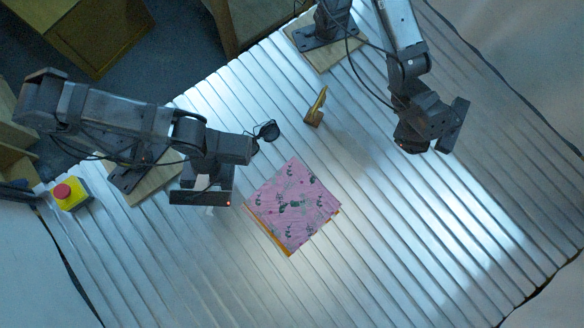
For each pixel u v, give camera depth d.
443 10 1.089
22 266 0.792
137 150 0.853
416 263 0.927
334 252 0.936
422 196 0.969
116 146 0.788
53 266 0.891
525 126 1.014
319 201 0.966
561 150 0.996
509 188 0.972
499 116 1.023
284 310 0.914
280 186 0.978
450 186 0.975
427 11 1.110
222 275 0.937
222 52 2.070
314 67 1.058
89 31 1.784
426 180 0.980
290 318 0.909
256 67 1.070
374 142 1.015
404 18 0.656
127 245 0.948
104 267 0.937
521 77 0.994
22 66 2.064
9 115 1.798
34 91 0.599
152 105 0.615
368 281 0.917
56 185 0.909
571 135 0.979
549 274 0.916
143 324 0.899
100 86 2.027
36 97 0.598
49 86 0.575
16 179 1.773
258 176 0.988
